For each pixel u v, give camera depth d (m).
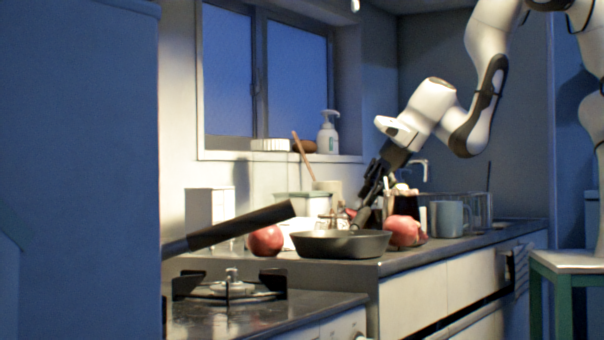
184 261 1.528
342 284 1.366
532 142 2.570
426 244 1.751
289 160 2.094
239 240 1.856
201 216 1.567
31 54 0.540
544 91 2.552
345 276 1.363
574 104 4.058
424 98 1.878
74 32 0.575
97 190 0.593
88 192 0.585
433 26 2.732
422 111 1.880
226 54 2.079
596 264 1.650
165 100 1.650
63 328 0.561
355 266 1.354
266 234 1.510
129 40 0.628
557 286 1.633
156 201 0.653
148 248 0.643
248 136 2.165
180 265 1.533
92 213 0.588
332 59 2.516
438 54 2.723
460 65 2.686
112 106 0.609
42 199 0.546
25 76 0.535
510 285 2.281
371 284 1.340
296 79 2.351
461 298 1.739
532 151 2.570
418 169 2.757
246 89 2.160
